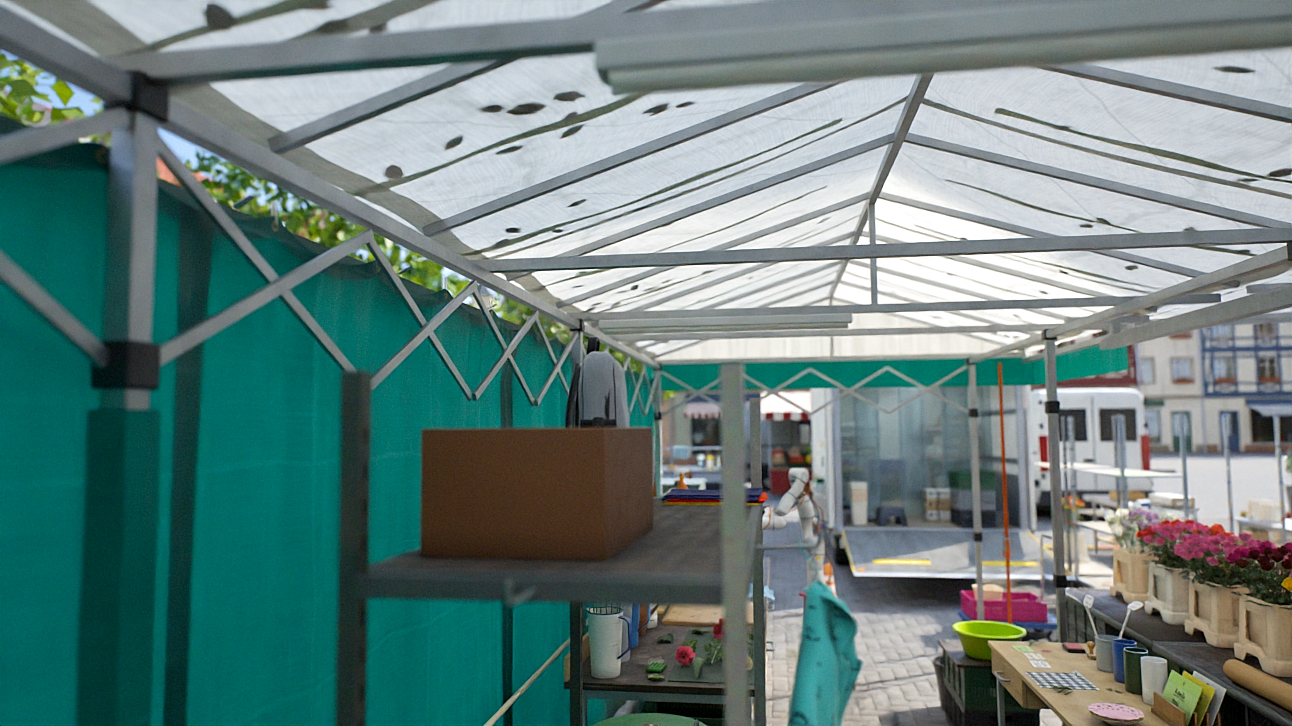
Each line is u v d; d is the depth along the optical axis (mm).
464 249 2773
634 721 2772
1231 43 1013
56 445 1165
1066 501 9099
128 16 1236
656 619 3847
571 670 2392
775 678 6048
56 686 1147
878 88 2540
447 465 1306
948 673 5073
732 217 3371
